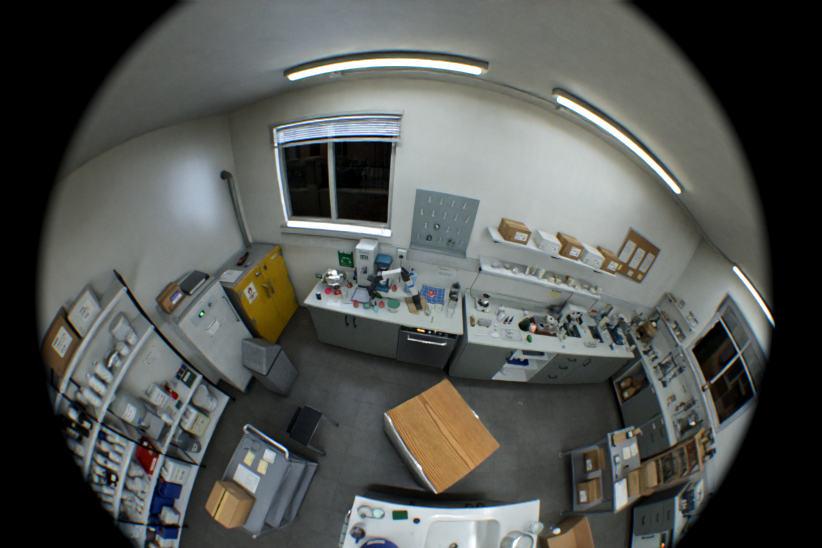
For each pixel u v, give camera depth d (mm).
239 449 938
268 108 1269
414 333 2109
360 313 2045
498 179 1559
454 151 1480
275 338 2556
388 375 2494
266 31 224
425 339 2148
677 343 1244
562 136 1122
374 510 803
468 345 1965
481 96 1103
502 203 1697
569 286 1855
